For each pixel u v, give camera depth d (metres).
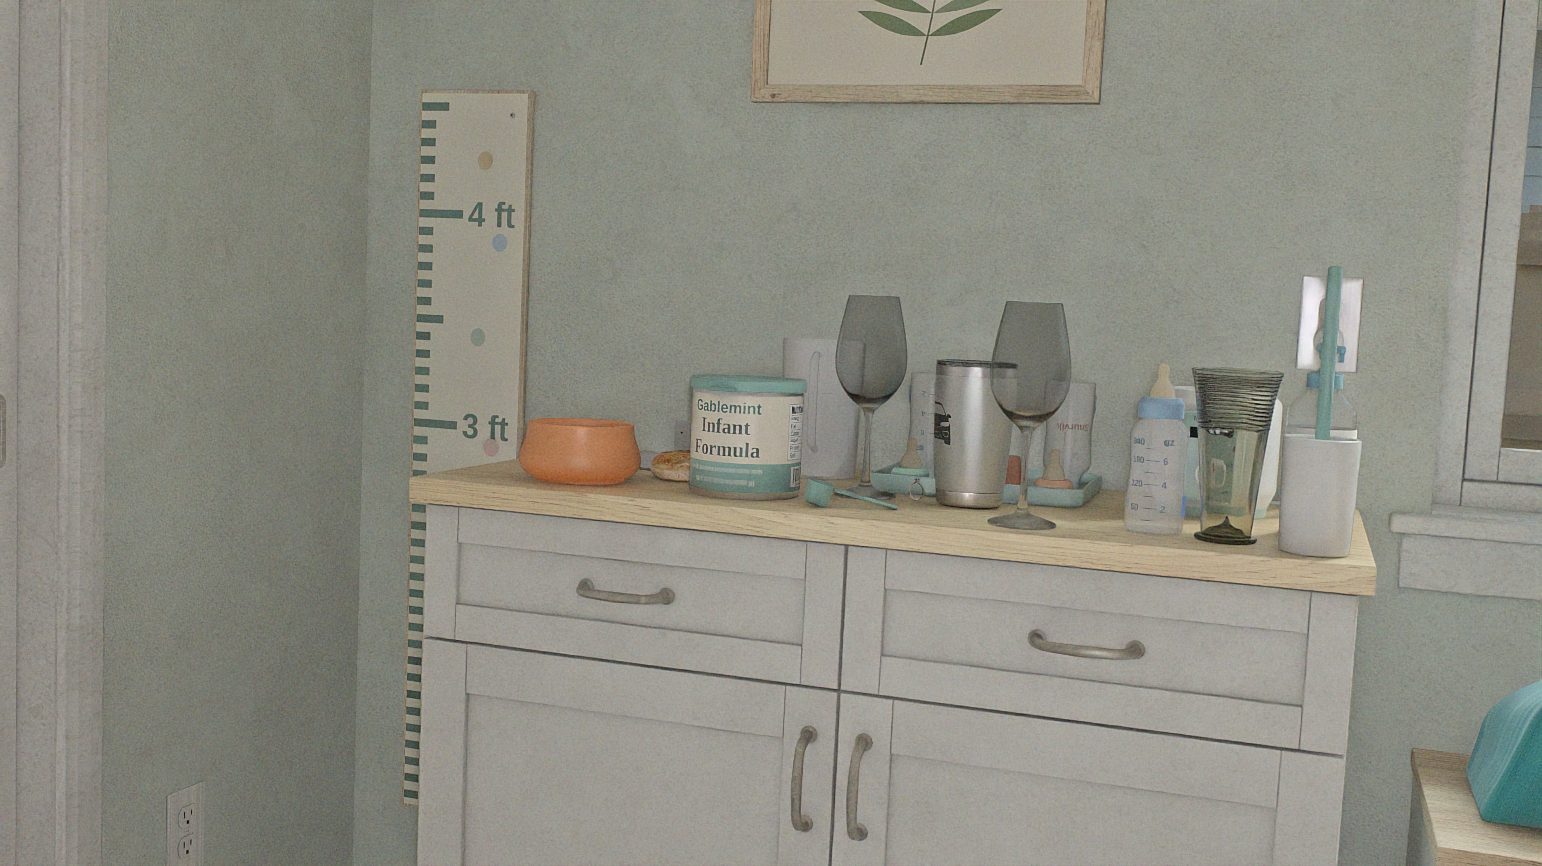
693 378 1.692
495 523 1.717
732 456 1.660
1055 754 1.532
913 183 2.006
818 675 1.606
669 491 1.708
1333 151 1.840
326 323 2.195
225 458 2.009
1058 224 1.950
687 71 2.096
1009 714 1.546
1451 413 1.896
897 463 1.918
